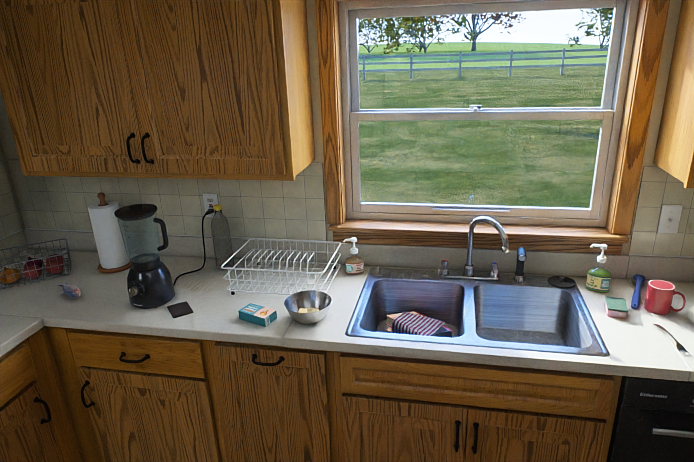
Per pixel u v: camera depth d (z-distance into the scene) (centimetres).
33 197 247.0
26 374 184.0
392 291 211.1
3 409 175.1
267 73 171.3
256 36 167.8
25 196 247.7
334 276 208.5
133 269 190.3
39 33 182.5
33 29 182.4
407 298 210.7
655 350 156.4
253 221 228.0
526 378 159.3
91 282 216.2
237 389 185.0
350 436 181.4
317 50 197.2
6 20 183.4
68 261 239.0
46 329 194.8
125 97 184.5
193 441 198.2
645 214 193.9
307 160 201.4
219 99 177.9
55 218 248.8
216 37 170.5
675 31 172.0
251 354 177.2
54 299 202.3
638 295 185.3
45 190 244.2
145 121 186.3
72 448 210.9
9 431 178.2
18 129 198.1
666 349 156.7
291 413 183.2
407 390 169.7
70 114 191.5
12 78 191.0
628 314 177.1
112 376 194.0
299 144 190.3
